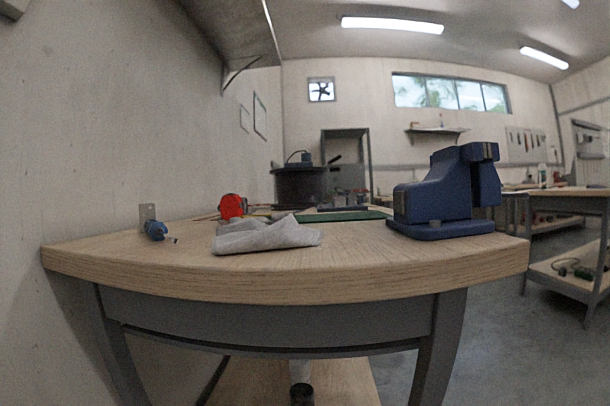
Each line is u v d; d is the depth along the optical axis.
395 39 2.797
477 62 3.059
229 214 0.649
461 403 0.638
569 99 2.622
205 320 0.272
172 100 0.686
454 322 0.244
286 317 0.266
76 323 0.277
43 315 0.207
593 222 2.266
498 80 3.173
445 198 0.306
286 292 0.208
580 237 2.139
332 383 0.707
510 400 0.524
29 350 0.151
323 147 2.828
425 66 3.261
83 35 0.292
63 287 0.270
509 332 1.000
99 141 0.393
